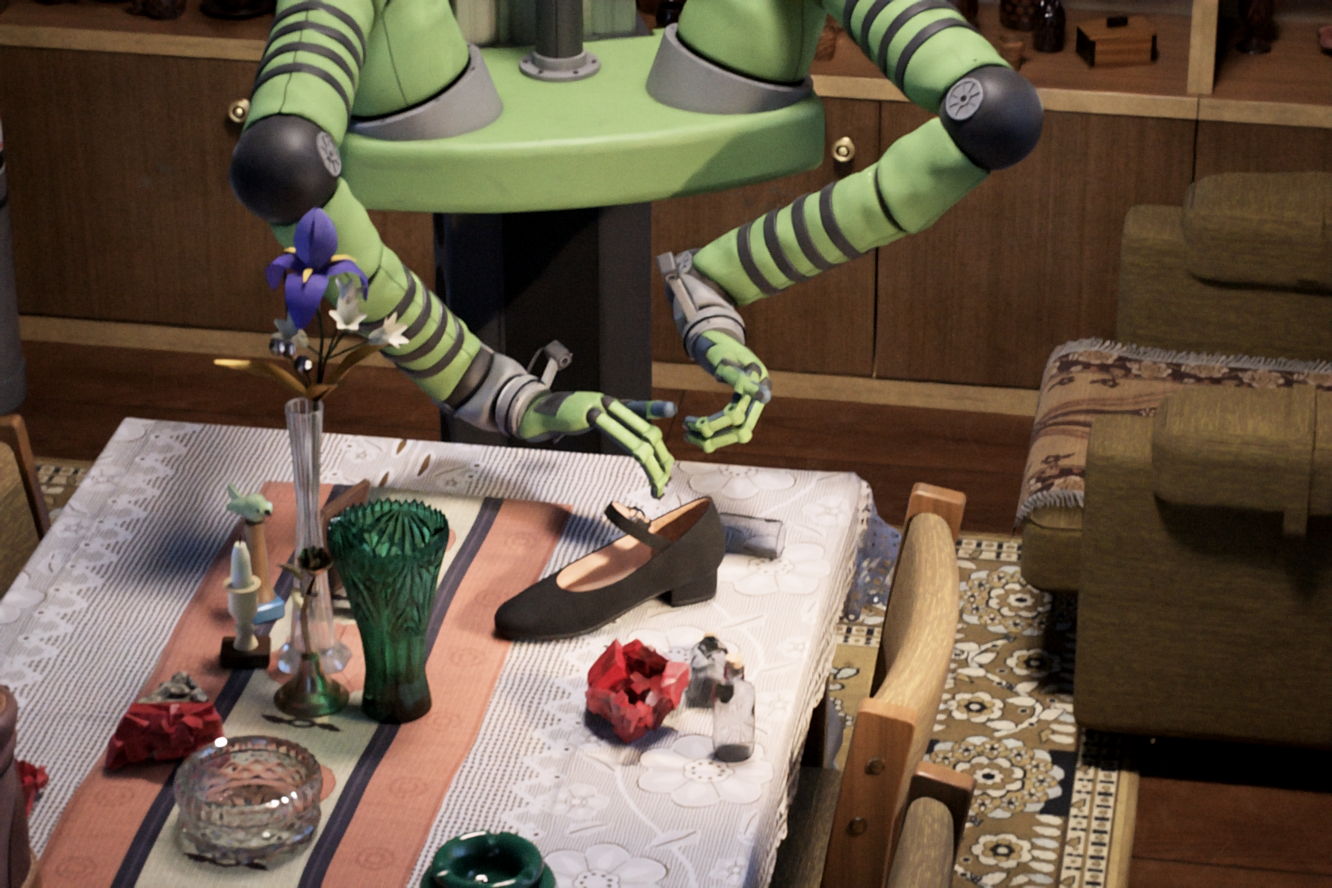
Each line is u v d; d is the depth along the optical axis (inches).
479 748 136.51
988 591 207.08
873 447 223.18
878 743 137.18
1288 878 182.15
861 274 224.47
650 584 144.20
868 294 224.97
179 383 231.07
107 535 151.17
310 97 143.31
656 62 160.05
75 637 143.76
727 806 133.08
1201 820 186.78
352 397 229.30
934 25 149.22
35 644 143.29
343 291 135.91
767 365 228.22
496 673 141.12
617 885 128.55
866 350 226.63
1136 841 185.09
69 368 232.99
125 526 151.75
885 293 224.75
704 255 153.19
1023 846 184.28
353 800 133.26
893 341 226.06
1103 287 222.15
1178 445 179.65
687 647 142.99
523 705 139.29
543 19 161.09
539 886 124.45
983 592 206.98
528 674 141.31
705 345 150.35
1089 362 204.06
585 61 162.43
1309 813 187.33
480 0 164.47
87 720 138.40
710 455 222.29
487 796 133.61
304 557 136.75
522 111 158.43
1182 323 206.52
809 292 225.58
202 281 232.36
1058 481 191.74
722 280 152.71
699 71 157.78
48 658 142.44
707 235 225.08
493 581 147.47
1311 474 178.81
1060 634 202.83
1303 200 203.05
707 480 155.23
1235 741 187.85
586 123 157.22
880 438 224.23
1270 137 216.23
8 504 156.90
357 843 130.78
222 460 156.93
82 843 130.81
